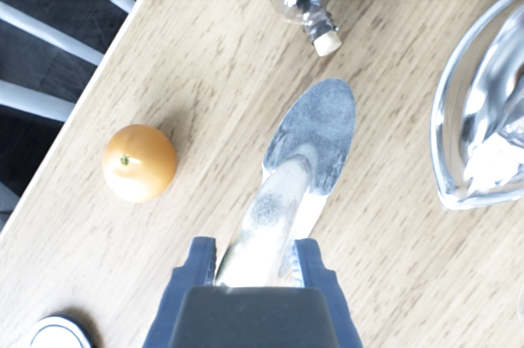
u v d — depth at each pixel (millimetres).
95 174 344
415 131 293
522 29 241
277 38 312
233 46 319
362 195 301
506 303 283
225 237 322
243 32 317
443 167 287
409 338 296
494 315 285
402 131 295
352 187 303
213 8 322
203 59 324
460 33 287
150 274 335
